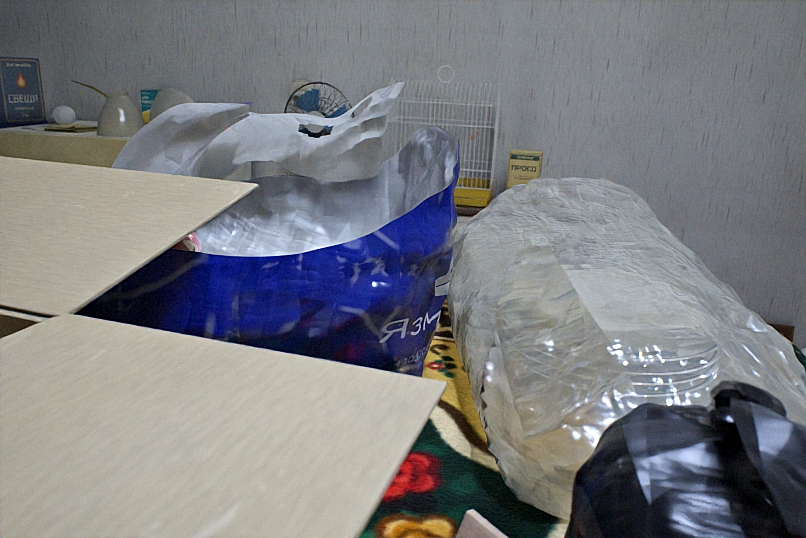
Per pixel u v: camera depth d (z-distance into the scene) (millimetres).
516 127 1872
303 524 161
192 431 200
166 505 167
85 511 163
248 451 191
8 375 232
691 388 501
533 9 1774
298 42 1919
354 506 168
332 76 1929
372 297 432
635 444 234
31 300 311
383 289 435
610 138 1832
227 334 412
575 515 239
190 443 194
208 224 635
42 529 157
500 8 1788
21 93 1915
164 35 1990
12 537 154
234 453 190
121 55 2034
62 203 423
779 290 1865
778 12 1667
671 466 219
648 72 1765
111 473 179
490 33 1812
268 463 186
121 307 410
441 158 529
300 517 164
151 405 215
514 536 366
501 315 562
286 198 663
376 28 1866
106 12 2003
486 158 1872
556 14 1766
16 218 402
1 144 1729
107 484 174
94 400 217
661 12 1718
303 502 169
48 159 1715
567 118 1839
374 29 1868
